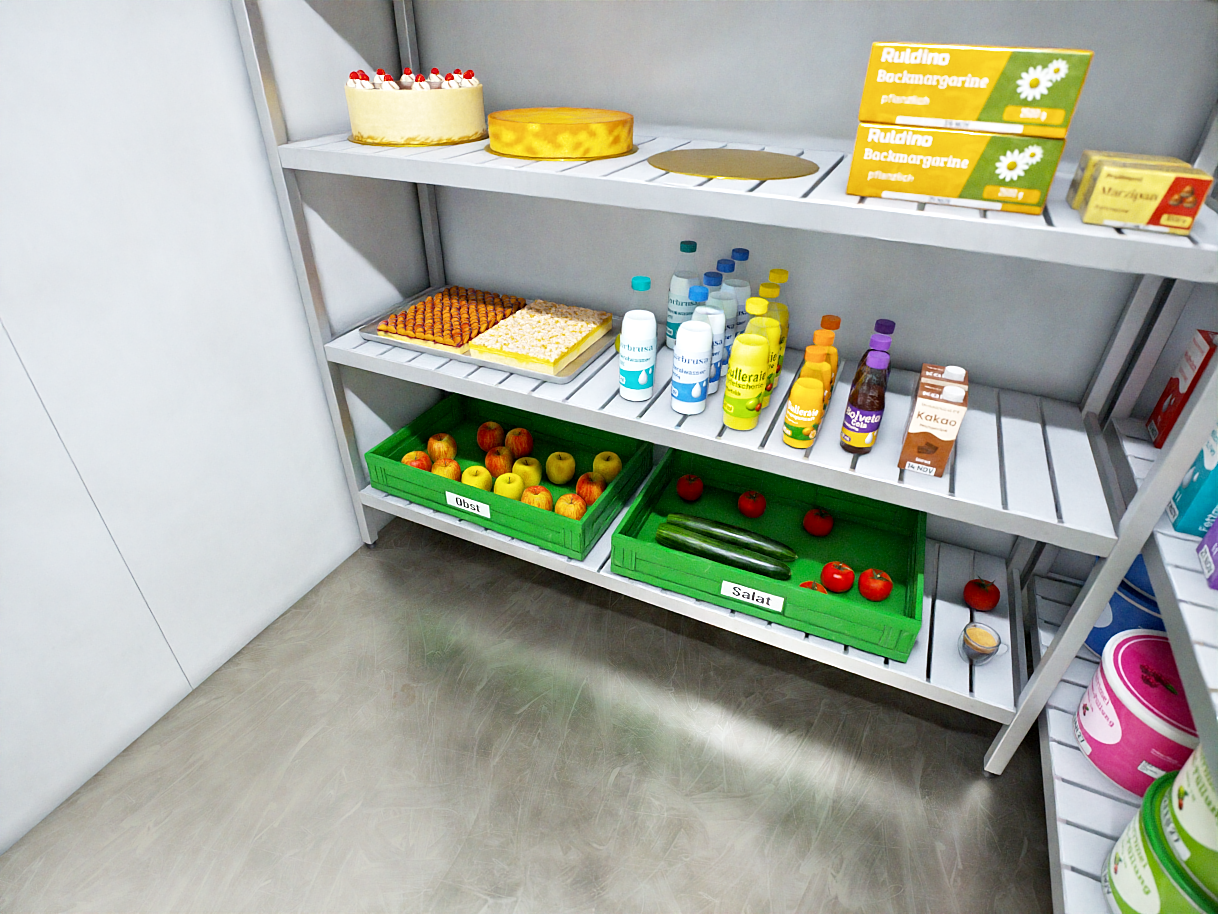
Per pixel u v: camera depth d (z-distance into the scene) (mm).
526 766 1256
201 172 1134
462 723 1331
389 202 1559
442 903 1055
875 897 1068
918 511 1472
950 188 837
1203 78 962
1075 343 1212
